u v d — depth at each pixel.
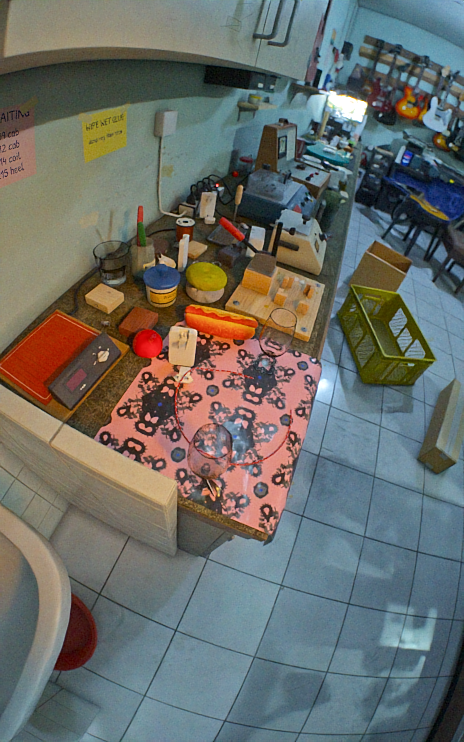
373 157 3.324
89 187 0.586
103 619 0.849
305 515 1.229
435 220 2.462
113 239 0.771
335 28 1.678
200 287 0.669
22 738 0.228
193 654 0.830
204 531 0.554
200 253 0.833
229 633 0.899
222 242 0.889
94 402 0.519
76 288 0.684
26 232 0.484
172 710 0.668
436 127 2.719
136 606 0.906
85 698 0.625
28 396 0.488
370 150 3.544
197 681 0.763
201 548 0.797
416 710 0.660
